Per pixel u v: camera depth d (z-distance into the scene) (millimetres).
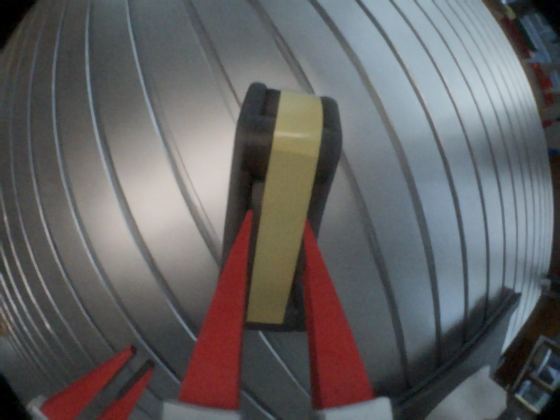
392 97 164
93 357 146
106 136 135
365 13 160
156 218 148
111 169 146
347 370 57
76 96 123
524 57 323
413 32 167
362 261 173
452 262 191
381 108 167
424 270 185
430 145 173
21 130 108
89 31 116
